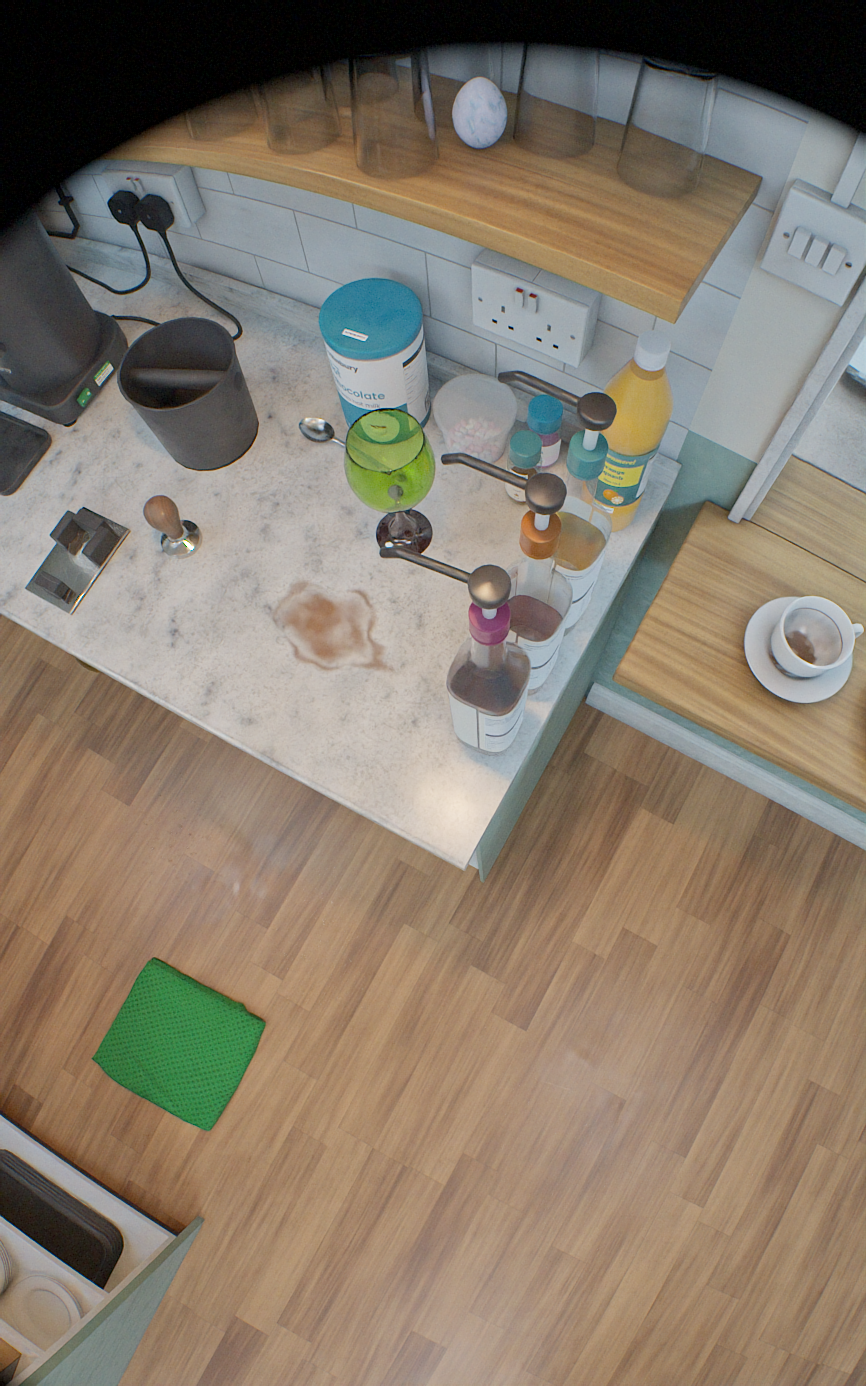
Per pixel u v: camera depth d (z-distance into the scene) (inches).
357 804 32.19
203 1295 59.09
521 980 65.27
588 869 67.35
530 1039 64.29
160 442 35.65
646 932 66.36
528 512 21.64
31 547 34.37
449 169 18.78
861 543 35.39
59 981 64.14
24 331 29.95
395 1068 63.54
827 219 18.78
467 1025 64.40
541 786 68.79
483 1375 58.41
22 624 33.60
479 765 32.66
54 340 31.56
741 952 66.19
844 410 37.03
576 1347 59.08
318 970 65.02
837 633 32.43
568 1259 60.64
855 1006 65.43
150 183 28.64
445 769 32.59
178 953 64.98
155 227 30.77
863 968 66.12
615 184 18.79
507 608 21.01
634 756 69.57
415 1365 58.45
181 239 34.47
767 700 33.59
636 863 67.57
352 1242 60.50
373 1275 59.98
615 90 18.32
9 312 28.45
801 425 28.10
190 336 32.15
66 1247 53.30
